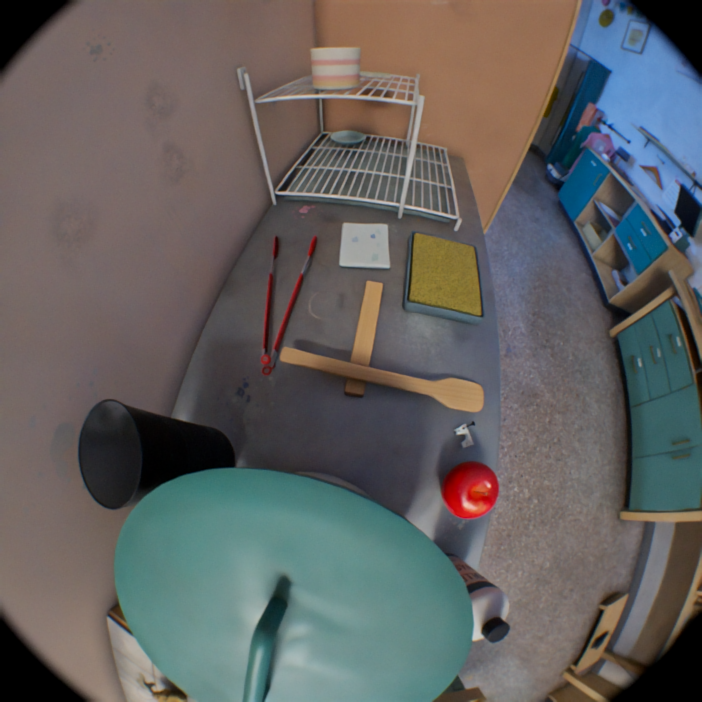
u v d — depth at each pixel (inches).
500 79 15.61
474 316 15.48
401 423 13.79
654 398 31.29
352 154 26.46
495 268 59.67
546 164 102.35
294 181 21.58
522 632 21.78
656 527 21.49
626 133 36.12
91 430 6.16
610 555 25.74
